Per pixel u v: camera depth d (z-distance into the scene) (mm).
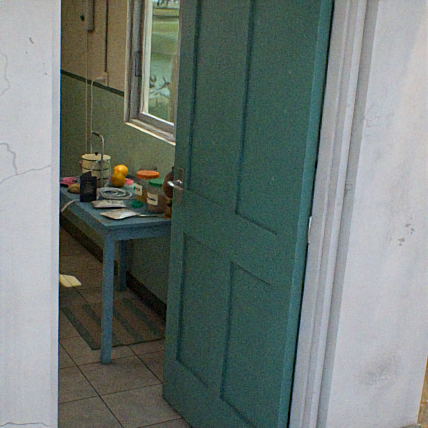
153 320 4108
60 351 3706
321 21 2189
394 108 2208
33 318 1860
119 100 4443
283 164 2424
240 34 2543
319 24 2189
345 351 2399
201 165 2879
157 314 4204
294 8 2301
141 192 3739
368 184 2245
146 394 3361
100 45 4639
